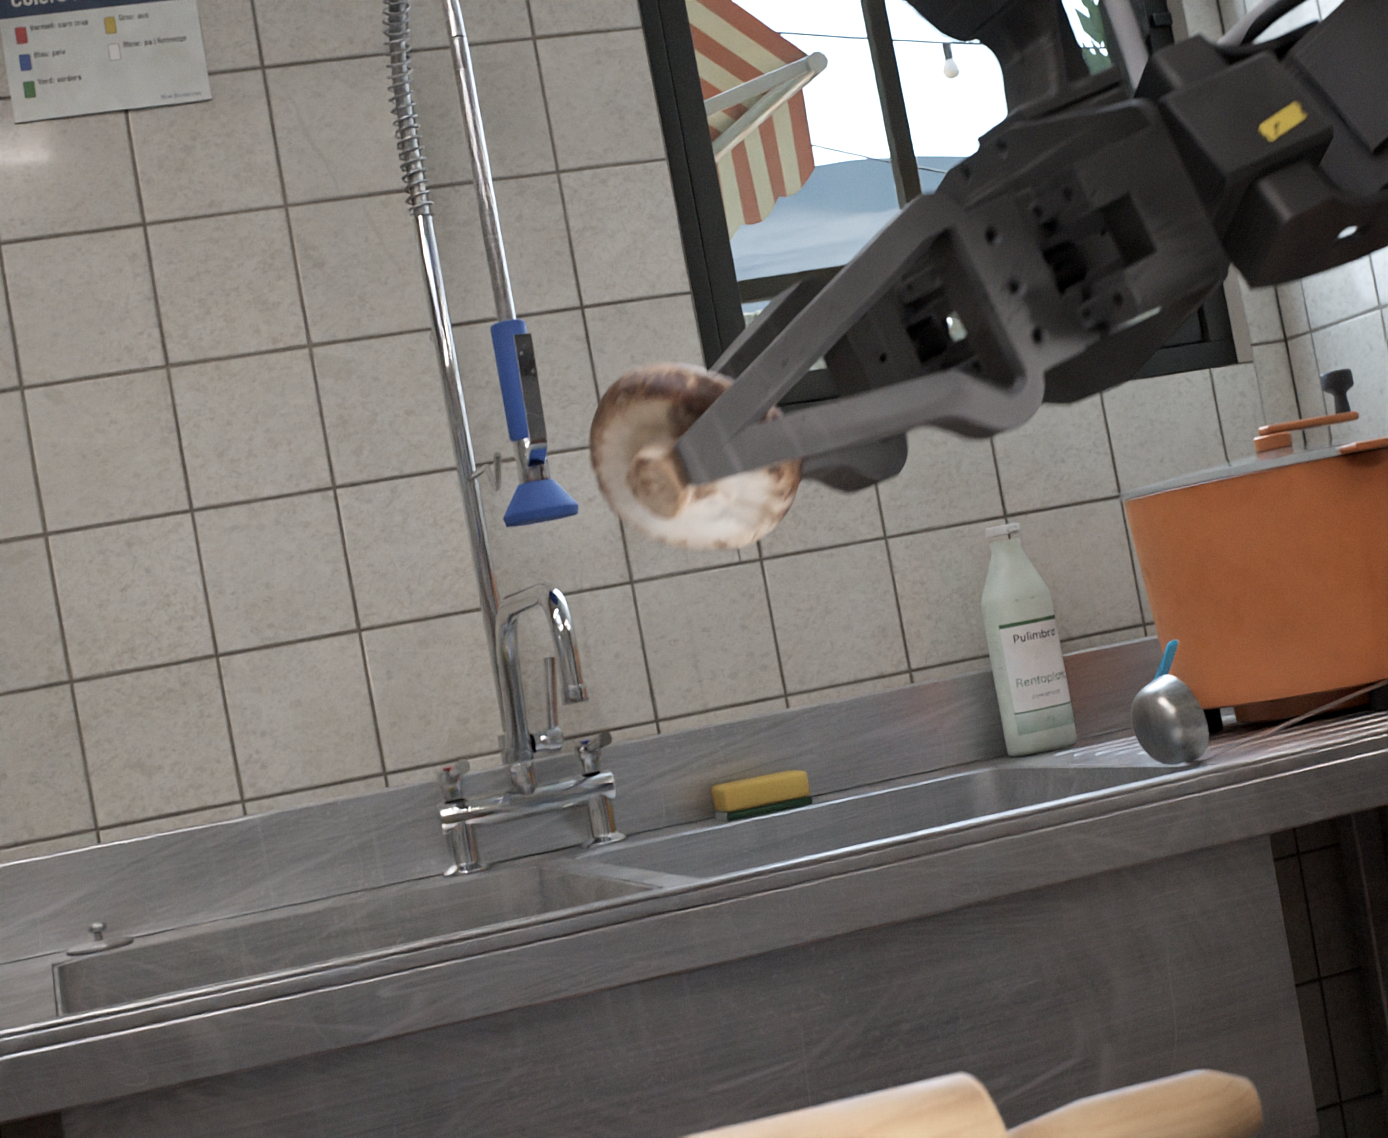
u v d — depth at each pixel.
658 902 1.768
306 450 2.418
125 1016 1.645
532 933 1.738
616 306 2.530
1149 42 2.796
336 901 2.308
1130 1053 1.908
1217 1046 1.932
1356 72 0.565
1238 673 2.231
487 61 2.508
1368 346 2.610
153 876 2.320
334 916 2.253
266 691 2.387
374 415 2.442
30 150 2.356
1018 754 2.533
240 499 2.394
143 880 2.316
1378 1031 2.690
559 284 2.513
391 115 2.472
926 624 2.609
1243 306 2.763
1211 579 2.234
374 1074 1.724
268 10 2.441
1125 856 1.887
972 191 0.562
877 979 1.847
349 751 2.407
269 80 2.435
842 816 2.414
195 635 2.370
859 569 2.589
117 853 2.311
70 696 2.328
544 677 2.402
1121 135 0.492
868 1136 0.602
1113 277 0.479
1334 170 0.570
